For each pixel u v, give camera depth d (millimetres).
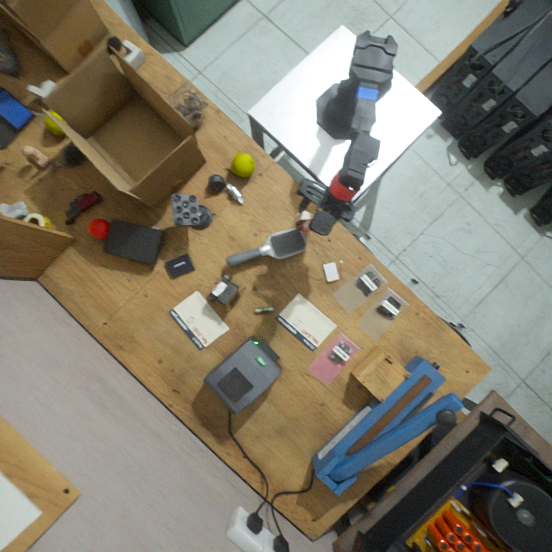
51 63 1127
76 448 699
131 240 1075
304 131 1253
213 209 1124
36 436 645
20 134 1123
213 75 1998
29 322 919
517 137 1796
